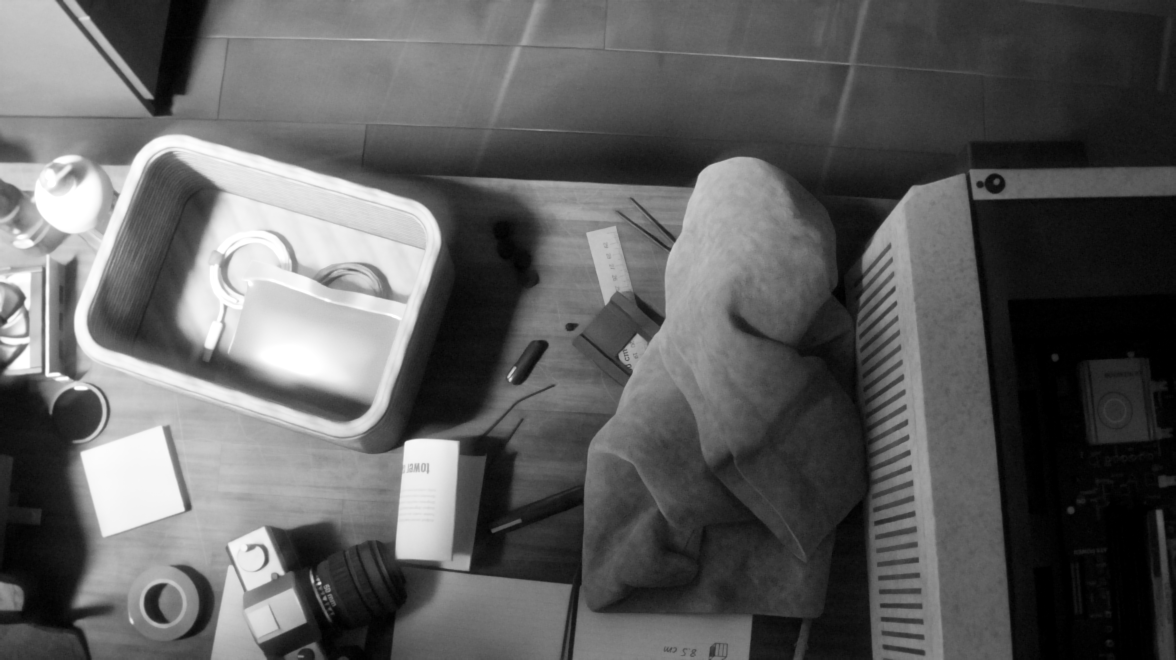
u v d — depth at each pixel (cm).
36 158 187.2
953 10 194.6
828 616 101.5
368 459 103.6
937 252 86.7
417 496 97.4
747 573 99.9
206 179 105.0
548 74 191.1
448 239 107.6
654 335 103.9
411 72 190.9
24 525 101.9
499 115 189.6
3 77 167.5
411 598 100.4
